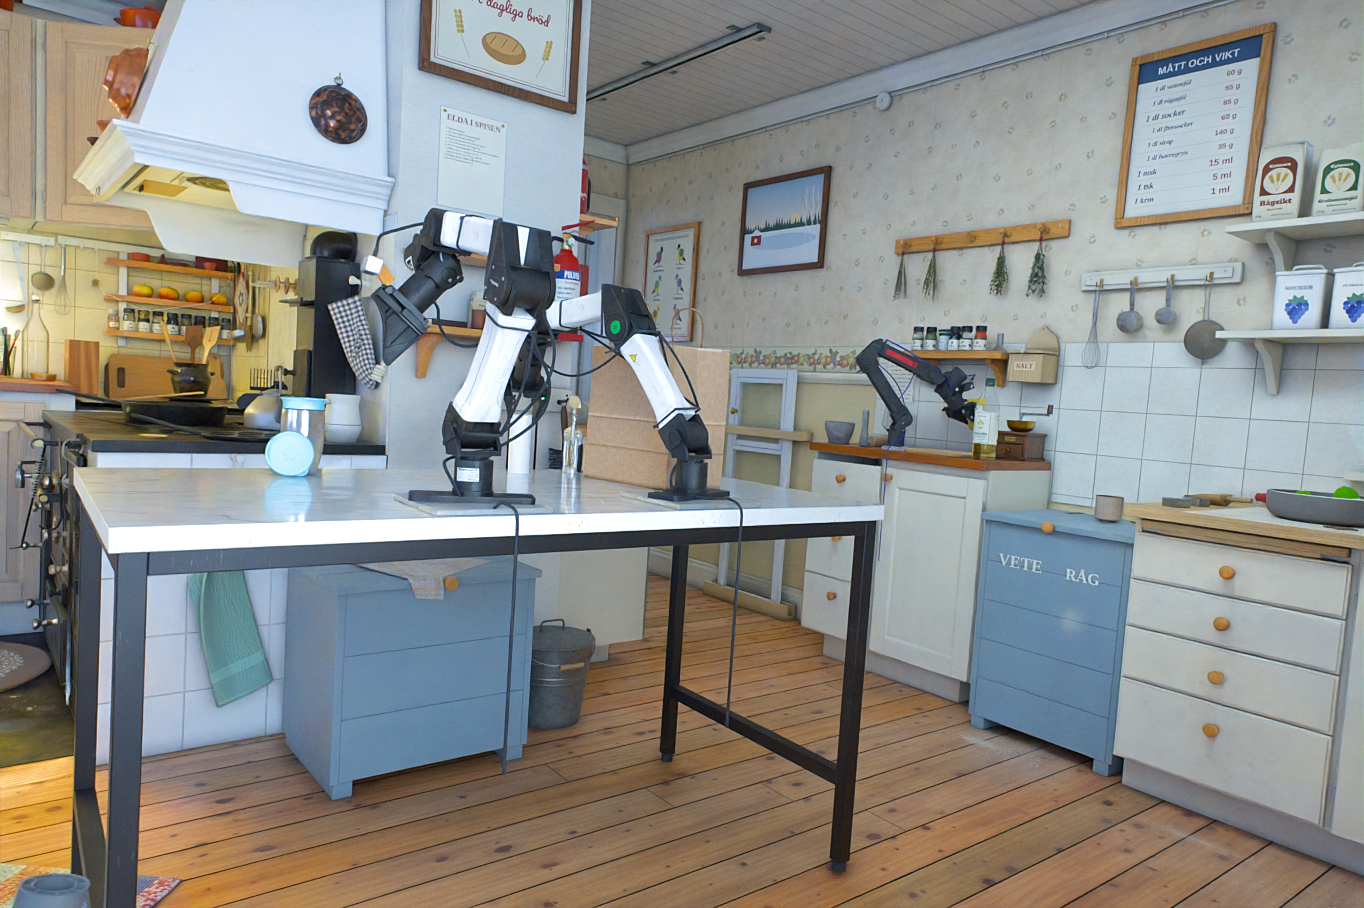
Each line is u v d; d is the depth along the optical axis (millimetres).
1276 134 2732
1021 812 2342
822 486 3592
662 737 2507
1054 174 3274
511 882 1852
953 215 3602
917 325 3732
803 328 4235
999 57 3437
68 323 3746
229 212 3111
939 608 3170
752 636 3887
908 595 3273
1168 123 2959
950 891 1933
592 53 3861
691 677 3265
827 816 2240
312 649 2254
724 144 4683
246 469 1808
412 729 2257
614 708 2895
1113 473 3090
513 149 2794
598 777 2374
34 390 3179
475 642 2341
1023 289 3363
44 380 3528
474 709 2359
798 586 4249
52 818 2002
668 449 1745
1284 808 2186
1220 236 2846
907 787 2444
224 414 3003
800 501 1895
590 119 4799
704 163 4808
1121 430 3070
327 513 1315
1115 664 2594
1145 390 3010
